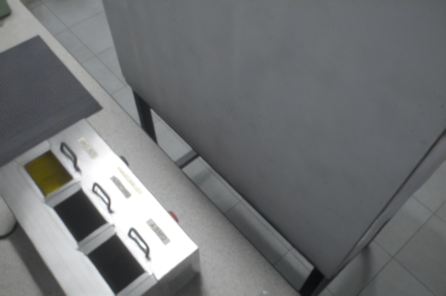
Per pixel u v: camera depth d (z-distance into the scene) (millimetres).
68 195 913
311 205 849
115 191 920
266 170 921
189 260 859
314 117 670
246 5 643
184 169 2159
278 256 1905
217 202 2055
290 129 756
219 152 1067
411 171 583
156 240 858
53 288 965
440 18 420
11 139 1193
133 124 1227
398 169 586
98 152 977
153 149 1179
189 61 912
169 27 880
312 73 618
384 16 465
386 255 1908
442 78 452
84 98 1278
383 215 756
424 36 445
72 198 925
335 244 866
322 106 638
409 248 1927
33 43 1411
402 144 554
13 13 1499
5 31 1447
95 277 814
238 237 1034
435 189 2097
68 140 996
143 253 841
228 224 1054
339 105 606
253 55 710
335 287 1828
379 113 561
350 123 615
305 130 713
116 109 1258
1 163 1149
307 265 1882
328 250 911
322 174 750
